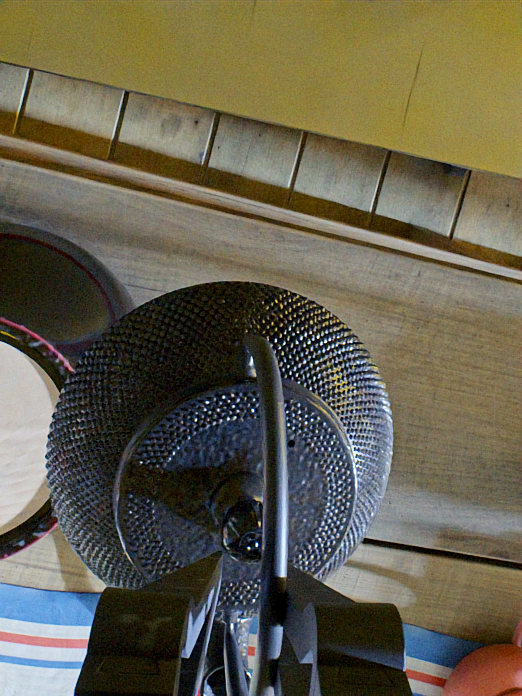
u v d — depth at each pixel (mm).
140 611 178
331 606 186
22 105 1221
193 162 1272
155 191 537
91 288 454
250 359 274
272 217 848
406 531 579
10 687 542
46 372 406
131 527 267
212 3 536
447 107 573
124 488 265
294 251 538
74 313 433
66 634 543
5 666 539
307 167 1305
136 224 517
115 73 531
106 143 1246
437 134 575
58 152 802
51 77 1219
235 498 265
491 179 1363
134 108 1246
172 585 212
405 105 568
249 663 570
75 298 440
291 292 309
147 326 286
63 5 520
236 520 248
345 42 555
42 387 406
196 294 295
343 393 289
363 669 177
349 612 184
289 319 294
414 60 565
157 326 286
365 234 868
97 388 280
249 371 273
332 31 552
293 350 284
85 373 287
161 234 521
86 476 275
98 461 273
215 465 268
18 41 518
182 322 285
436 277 558
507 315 571
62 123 1230
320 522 280
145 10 529
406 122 570
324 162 1309
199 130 1267
